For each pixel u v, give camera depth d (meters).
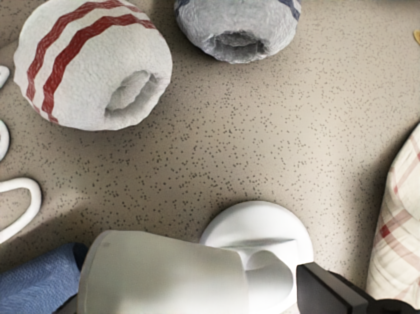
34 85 0.088
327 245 0.130
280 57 0.160
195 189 0.132
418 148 0.148
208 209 0.130
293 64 0.160
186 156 0.137
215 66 0.154
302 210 0.134
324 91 0.156
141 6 0.164
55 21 0.083
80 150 0.132
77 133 0.135
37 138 0.132
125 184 0.130
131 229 0.124
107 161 0.132
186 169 0.135
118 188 0.129
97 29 0.087
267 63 0.158
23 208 0.120
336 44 0.169
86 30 0.085
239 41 0.134
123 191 0.129
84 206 0.125
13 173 0.125
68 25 0.083
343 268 0.127
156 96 0.126
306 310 0.073
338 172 0.142
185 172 0.134
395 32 0.183
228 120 0.145
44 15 0.084
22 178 0.120
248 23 0.104
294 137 0.145
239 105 0.148
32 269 0.087
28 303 0.081
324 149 0.145
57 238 0.118
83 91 0.089
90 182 0.128
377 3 0.192
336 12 0.180
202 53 0.156
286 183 0.137
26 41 0.084
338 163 0.143
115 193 0.128
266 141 0.143
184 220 0.128
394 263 0.102
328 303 0.058
